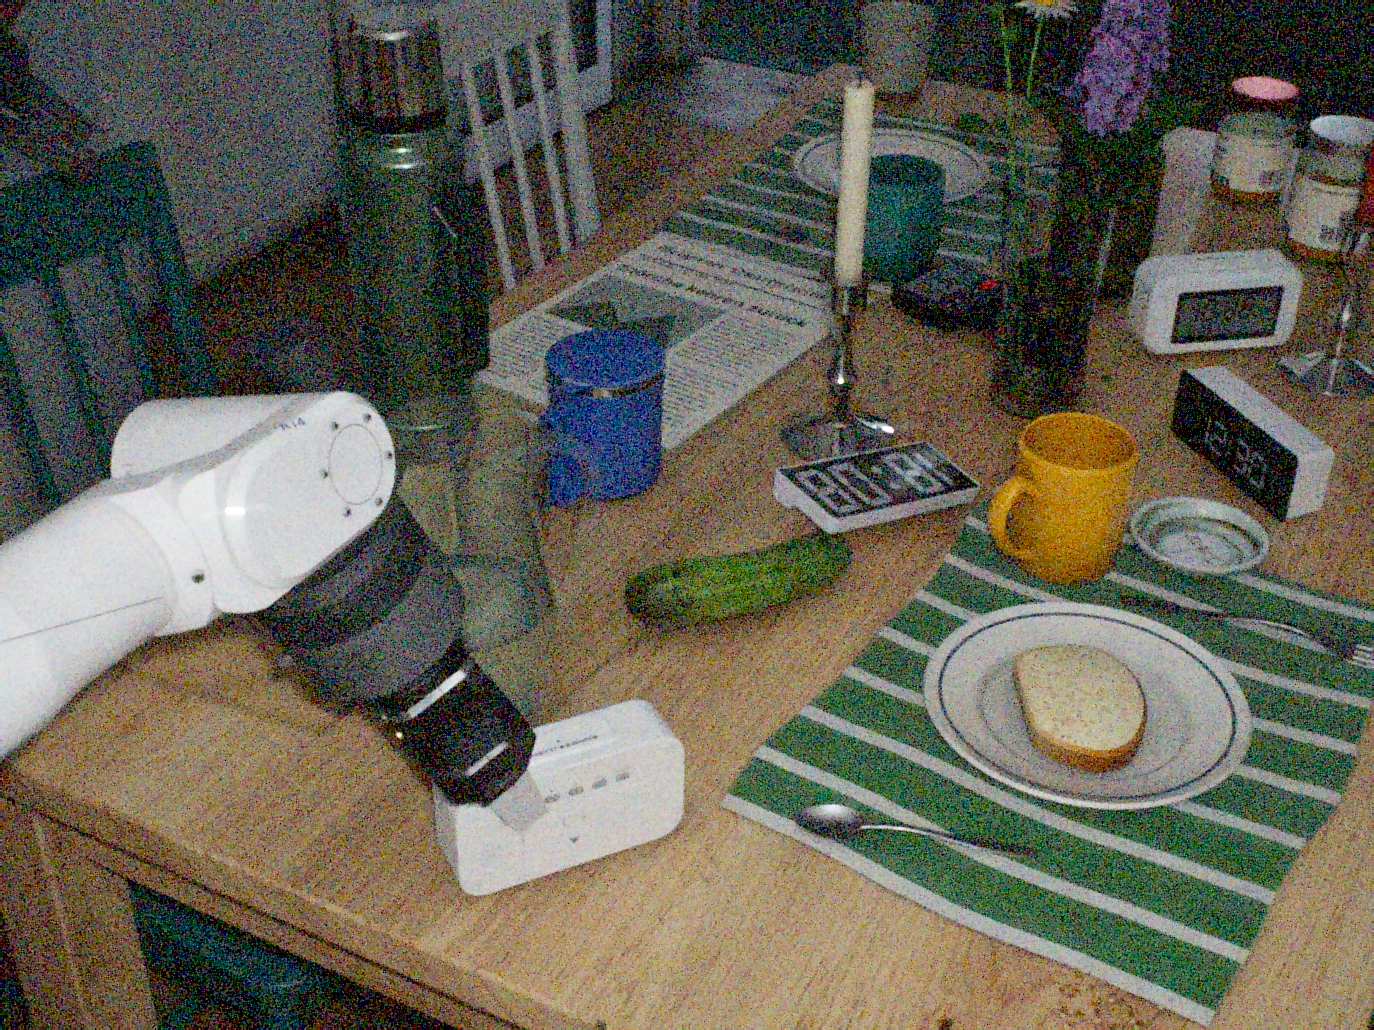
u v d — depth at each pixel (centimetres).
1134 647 117.2
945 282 161.1
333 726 112.0
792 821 105.0
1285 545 130.4
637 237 173.2
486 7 196.6
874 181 160.4
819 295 162.1
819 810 104.9
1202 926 98.7
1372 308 162.7
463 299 129.3
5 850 117.9
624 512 132.8
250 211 340.7
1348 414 146.5
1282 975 96.1
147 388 164.2
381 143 125.1
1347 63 297.8
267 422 77.7
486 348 132.4
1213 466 139.2
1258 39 302.8
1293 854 103.0
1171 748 110.1
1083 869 102.2
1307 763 110.1
